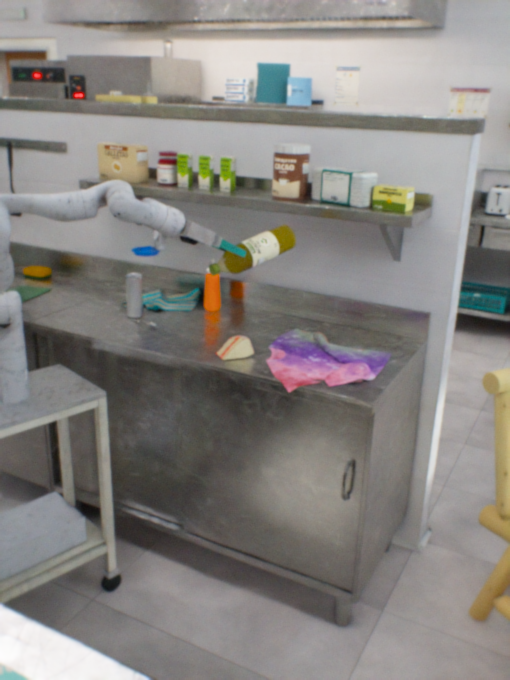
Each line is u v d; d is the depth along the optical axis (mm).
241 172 2505
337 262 2435
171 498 2425
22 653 365
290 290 2529
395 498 2376
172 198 2392
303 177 2224
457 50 5088
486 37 4971
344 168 2222
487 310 4912
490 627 2264
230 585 2420
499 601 2189
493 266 5444
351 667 2090
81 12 5383
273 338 2321
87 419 2506
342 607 2211
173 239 2741
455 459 3300
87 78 5764
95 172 2823
